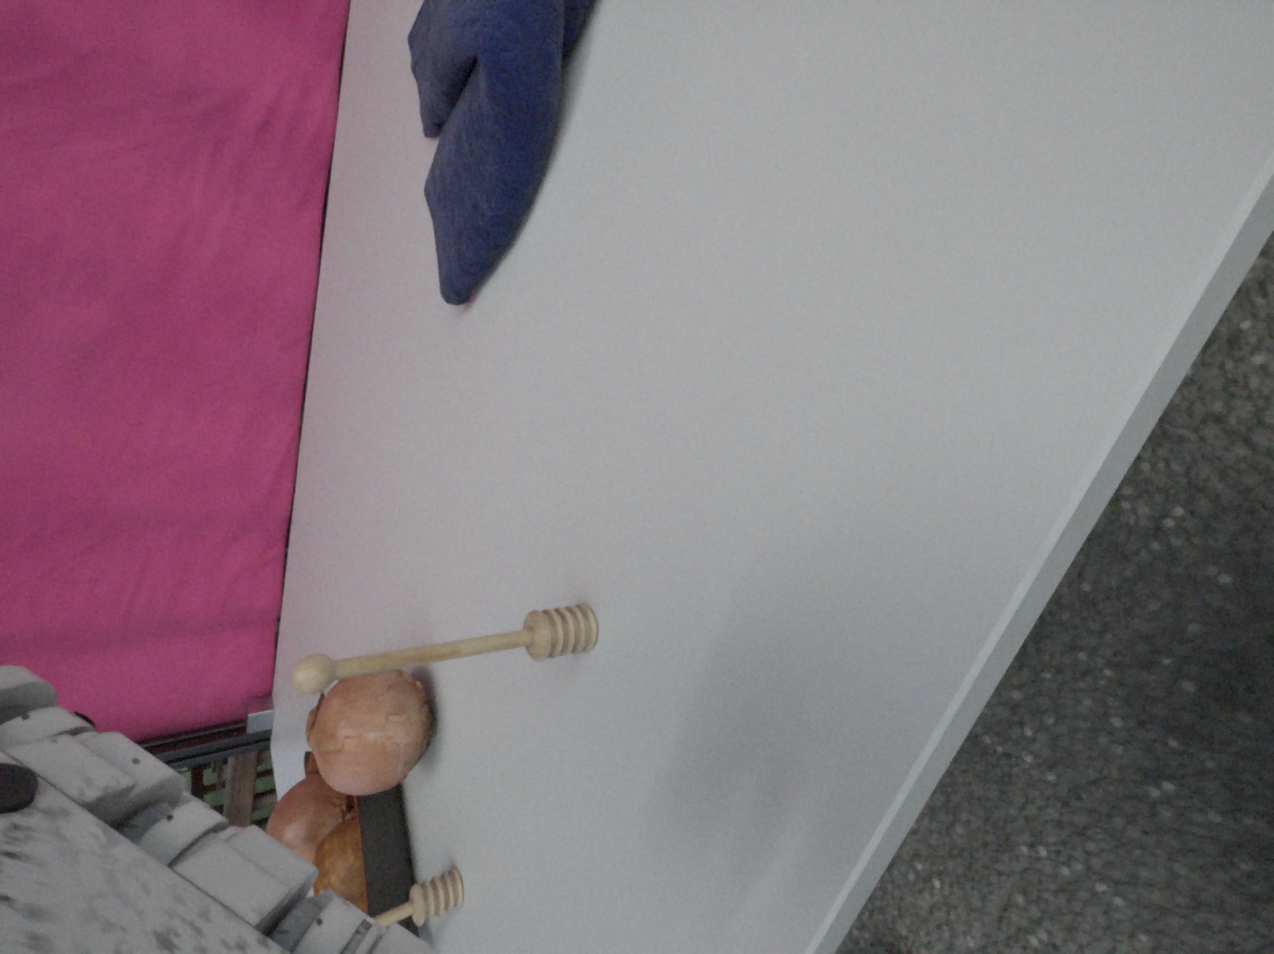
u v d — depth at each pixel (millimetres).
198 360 713
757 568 174
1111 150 111
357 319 570
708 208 195
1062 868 726
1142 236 107
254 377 756
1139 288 107
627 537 224
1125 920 677
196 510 778
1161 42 105
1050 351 117
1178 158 103
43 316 617
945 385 133
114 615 770
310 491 735
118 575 764
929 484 135
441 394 384
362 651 518
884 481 144
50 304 615
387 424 479
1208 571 632
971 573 128
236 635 895
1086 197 113
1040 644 751
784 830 164
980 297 128
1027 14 122
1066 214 116
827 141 159
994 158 126
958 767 824
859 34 153
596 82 250
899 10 144
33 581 713
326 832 437
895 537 141
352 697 339
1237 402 619
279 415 794
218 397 745
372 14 560
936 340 135
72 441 672
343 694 341
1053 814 735
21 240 577
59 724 64
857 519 149
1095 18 113
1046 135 119
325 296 697
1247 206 97
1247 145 96
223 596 845
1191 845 636
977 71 130
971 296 129
